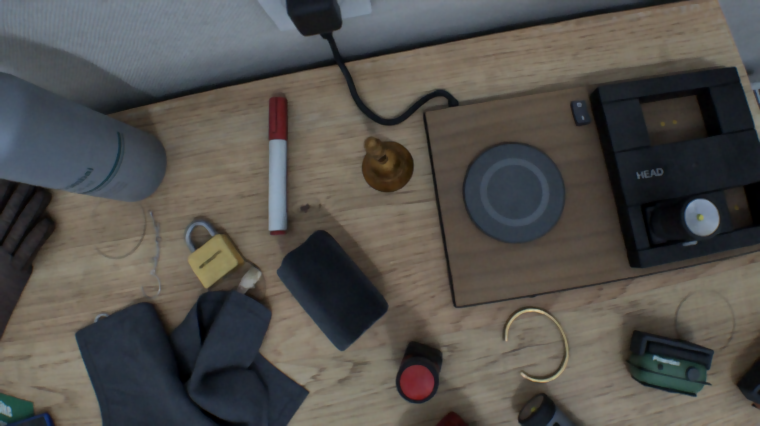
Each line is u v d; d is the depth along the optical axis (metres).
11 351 0.382
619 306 0.373
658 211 0.335
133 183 0.376
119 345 0.377
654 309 0.371
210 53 0.404
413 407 0.363
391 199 0.402
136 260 0.399
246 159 0.416
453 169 0.389
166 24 0.344
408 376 0.313
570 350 0.367
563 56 0.425
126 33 0.342
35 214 0.397
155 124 0.427
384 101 0.422
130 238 0.404
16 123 0.248
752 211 0.365
